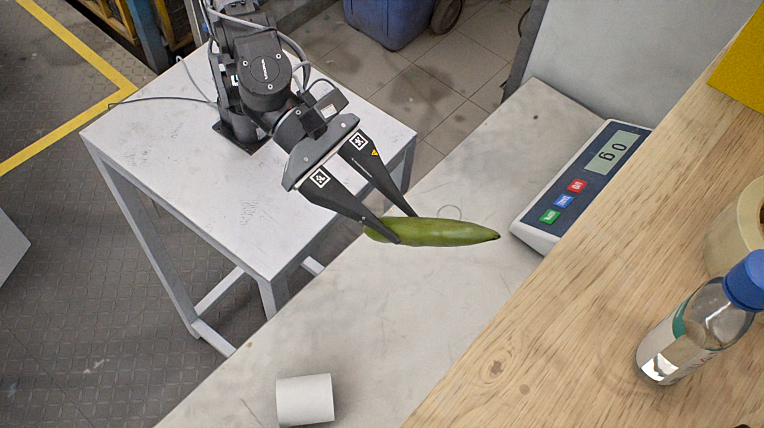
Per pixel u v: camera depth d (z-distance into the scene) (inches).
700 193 19.16
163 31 102.83
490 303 38.43
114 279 80.77
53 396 72.44
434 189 42.85
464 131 97.37
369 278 38.92
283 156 44.02
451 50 107.03
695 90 21.56
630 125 43.88
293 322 37.09
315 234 40.72
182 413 33.94
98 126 44.61
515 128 46.21
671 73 42.04
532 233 38.94
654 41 41.40
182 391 73.49
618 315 16.80
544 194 40.91
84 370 74.24
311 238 40.54
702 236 18.32
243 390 34.77
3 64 99.93
